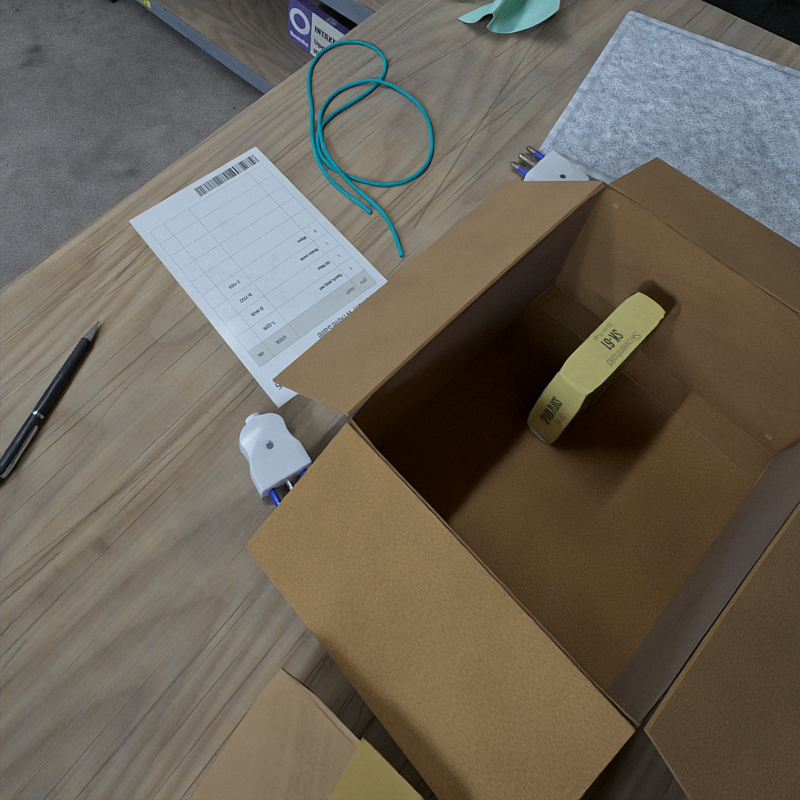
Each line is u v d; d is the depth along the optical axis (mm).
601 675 535
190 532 579
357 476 474
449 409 633
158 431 620
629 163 779
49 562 567
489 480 603
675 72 852
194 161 777
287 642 541
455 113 820
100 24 2201
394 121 812
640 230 594
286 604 553
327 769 414
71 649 538
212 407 632
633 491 601
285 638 542
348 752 418
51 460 607
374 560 460
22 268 1740
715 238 578
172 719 517
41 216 1821
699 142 796
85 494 593
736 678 423
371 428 550
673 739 403
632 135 800
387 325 552
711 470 612
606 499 597
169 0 2084
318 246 720
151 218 735
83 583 560
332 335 578
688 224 582
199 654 536
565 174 754
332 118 813
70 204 1841
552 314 683
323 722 425
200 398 636
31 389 639
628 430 627
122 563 567
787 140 799
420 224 737
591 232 633
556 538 580
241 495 593
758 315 558
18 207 1835
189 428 622
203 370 650
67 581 560
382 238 727
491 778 418
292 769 414
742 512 576
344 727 424
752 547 480
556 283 698
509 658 426
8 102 2025
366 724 517
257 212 741
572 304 689
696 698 412
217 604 553
